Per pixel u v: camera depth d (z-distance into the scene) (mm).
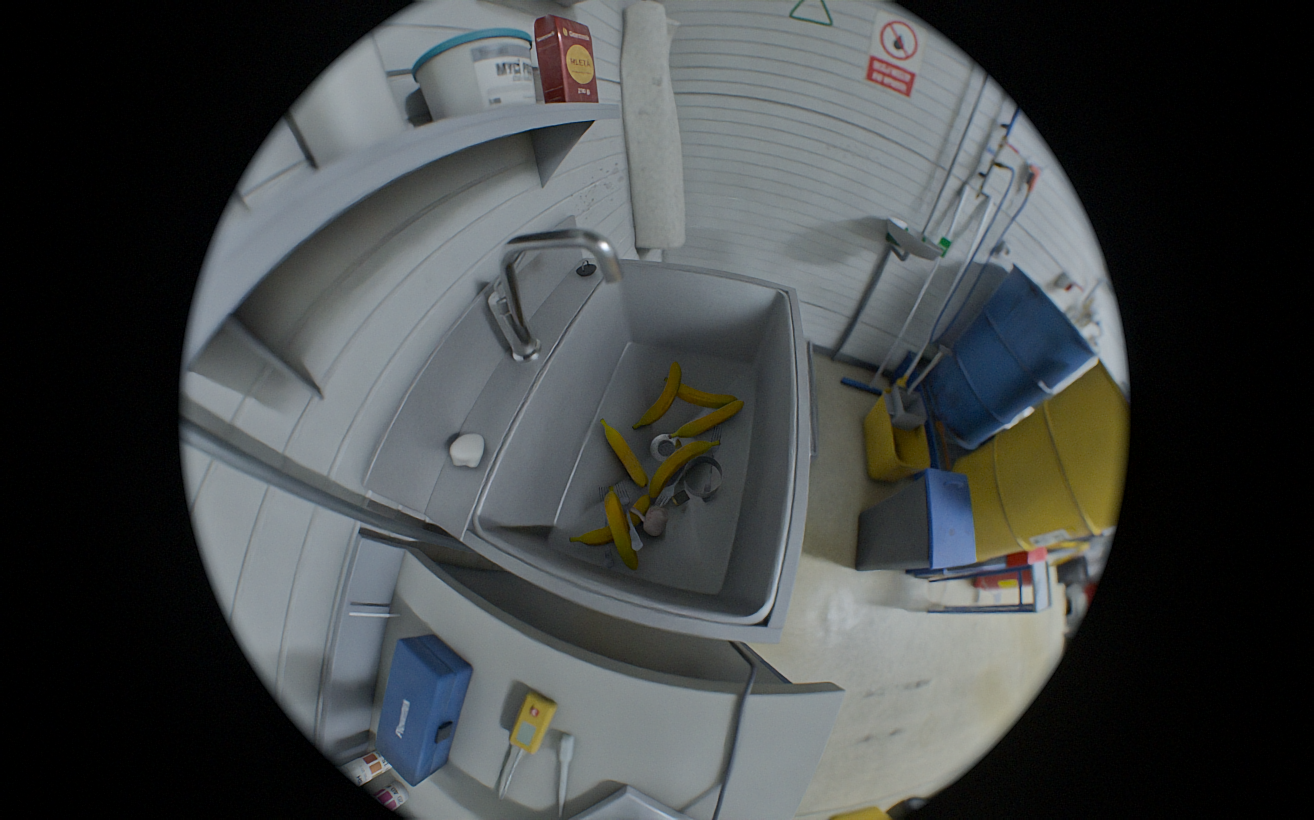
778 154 698
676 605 244
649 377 701
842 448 1234
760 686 184
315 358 122
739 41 310
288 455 98
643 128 525
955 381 818
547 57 133
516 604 324
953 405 845
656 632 428
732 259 1246
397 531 217
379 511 221
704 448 564
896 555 660
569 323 460
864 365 1478
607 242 232
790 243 1052
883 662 613
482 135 117
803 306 1331
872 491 1096
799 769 92
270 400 77
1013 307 398
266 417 74
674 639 399
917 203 563
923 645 586
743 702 155
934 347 1087
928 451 898
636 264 551
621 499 546
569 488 563
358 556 160
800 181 767
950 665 448
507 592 362
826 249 996
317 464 133
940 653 518
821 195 782
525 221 384
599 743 134
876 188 623
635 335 738
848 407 1357
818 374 1480
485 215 295
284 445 94
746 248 1165
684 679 198
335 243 105
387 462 223
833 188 727
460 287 308
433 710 97
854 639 726
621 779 105
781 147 665
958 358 788
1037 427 317
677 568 474
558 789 89
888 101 291
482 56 66
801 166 705
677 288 573
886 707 459
